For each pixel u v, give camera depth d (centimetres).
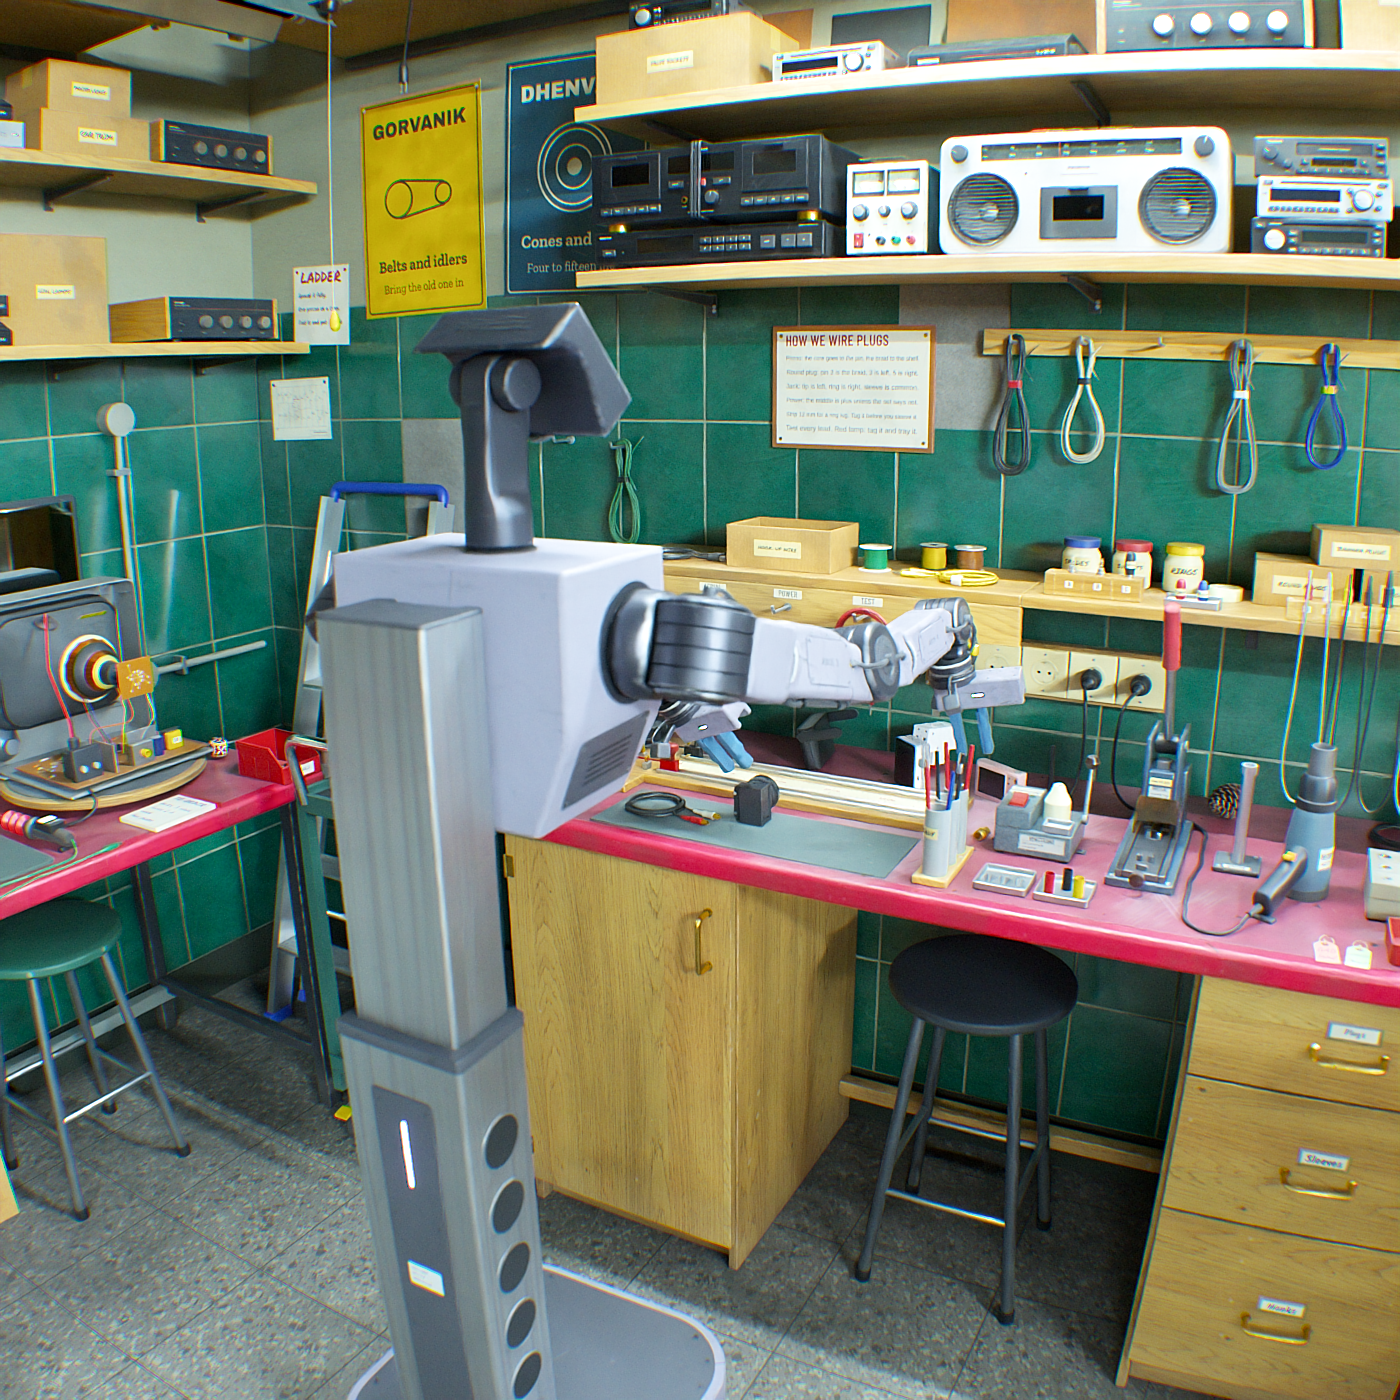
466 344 113.0
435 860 104.5
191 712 274.8
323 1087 242.2
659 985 188.1
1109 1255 197.5
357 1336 177.8
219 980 289.3
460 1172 111.0
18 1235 191.7
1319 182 145.5
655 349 227.4
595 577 109.3
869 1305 188.2
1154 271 155.7
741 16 177.0
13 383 221.6
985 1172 223.5
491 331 112.8
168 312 226.5
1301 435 176.6
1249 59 142.7
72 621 211.2
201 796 209.2
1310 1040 140.7
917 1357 175.8
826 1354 177.1
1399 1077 135.8
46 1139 222.3
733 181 182.6
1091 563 187.6
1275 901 148.1
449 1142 110.6
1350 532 164.5
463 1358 118.8
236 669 286.3
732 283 202.6
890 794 194.6
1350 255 145.6
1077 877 157.0
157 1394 159.4
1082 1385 167.3
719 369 221.9
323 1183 217.4
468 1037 110.9
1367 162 141.3
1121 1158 208.6
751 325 216.9
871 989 235.8
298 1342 175.1
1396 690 177.5
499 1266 116.6
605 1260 199.6
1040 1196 203.7
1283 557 174.7
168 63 241.3
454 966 107.9
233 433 276.6
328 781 220.3
